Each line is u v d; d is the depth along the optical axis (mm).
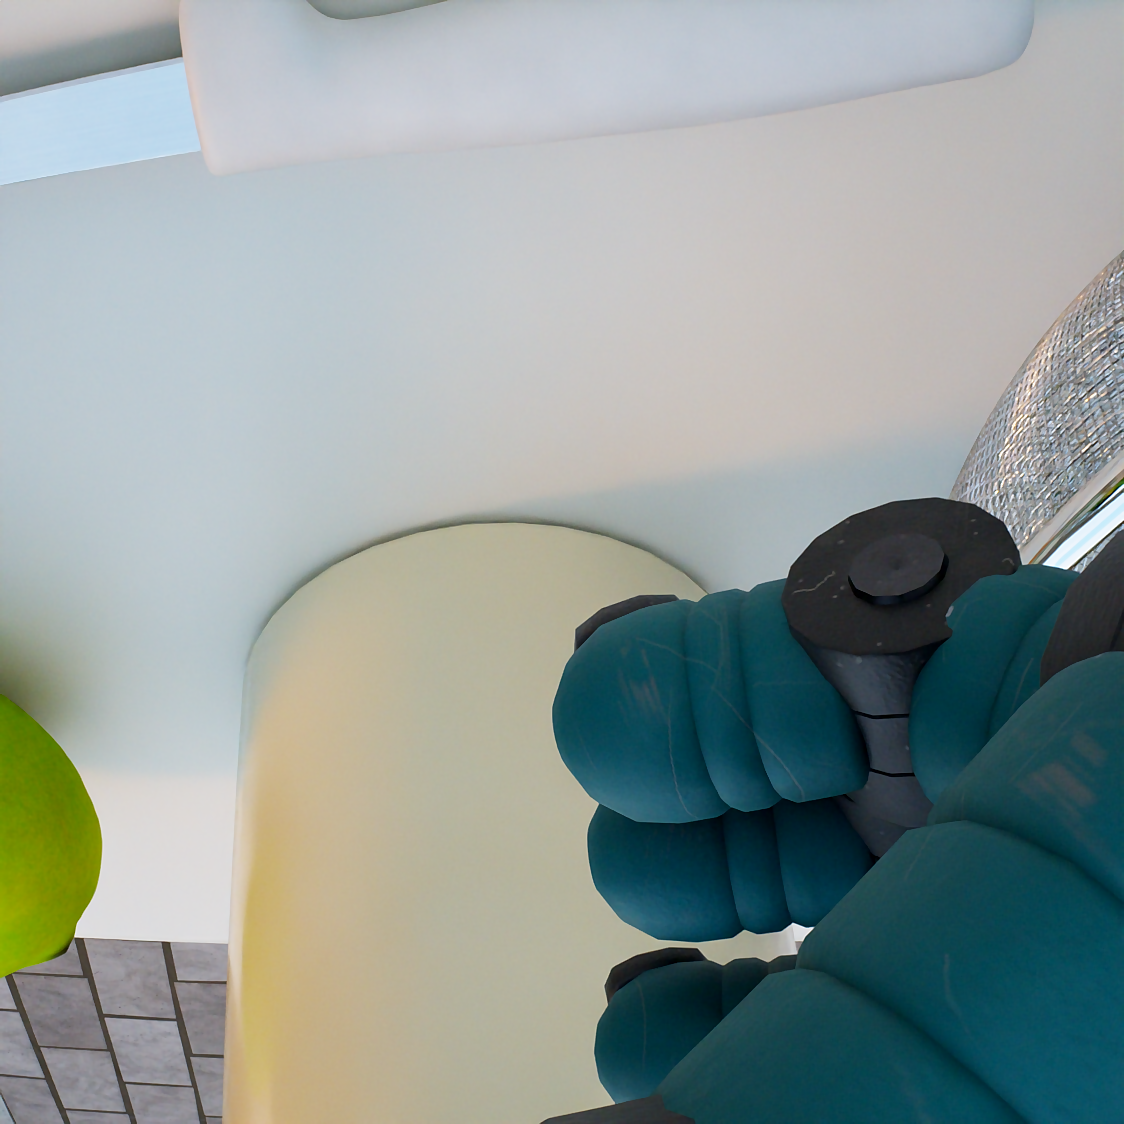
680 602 100
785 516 324
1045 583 87
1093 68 251
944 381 301
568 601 304
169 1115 2188
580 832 268
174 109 237
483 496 315
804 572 96
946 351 295
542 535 315
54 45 237
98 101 235
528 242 273
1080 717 50
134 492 308
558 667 293
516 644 295
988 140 261
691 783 95
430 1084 236
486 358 291
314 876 273
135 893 410
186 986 1905
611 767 96
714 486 317
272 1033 260
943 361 297
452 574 308
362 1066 243
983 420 308
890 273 281
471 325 285
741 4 223
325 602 316
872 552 94
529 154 260
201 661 345
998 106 256
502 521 320
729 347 292
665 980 118
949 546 93
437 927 256
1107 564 60
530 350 290
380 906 262
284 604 328
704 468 313
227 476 307
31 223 261
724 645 94
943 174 266
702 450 310
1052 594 86
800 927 443
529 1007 244
